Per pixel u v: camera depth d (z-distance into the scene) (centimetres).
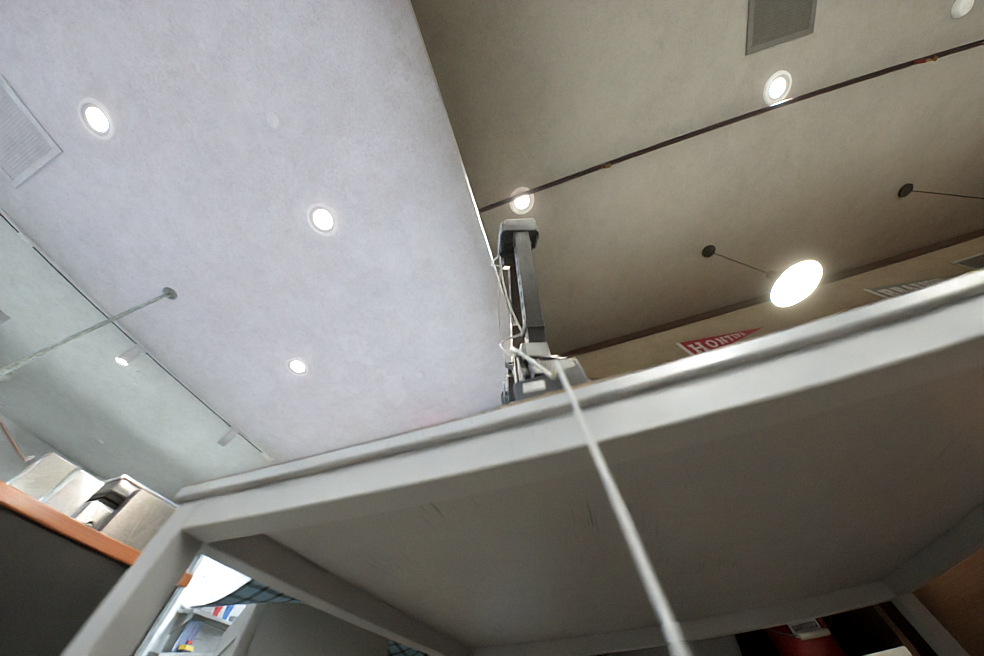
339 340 208.1
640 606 67.5
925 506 44.4
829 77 171.4
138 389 232.3
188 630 323.1
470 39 163.7
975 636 57.9
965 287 21.4
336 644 62.3
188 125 136.0
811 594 71.3
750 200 213.9
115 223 159.9
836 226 224.5
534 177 204.8
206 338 205.2
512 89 177.1
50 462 78.6
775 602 73.2
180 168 146.1
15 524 66.4
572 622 73.9
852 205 215.2
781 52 165.4
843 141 191.2
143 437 267.1
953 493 42.4
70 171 144.0
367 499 28.6
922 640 71.0
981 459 36.8
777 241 231.4
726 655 82.2
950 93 172.4
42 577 67.7
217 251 170.9
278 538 42.9
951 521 49.6
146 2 110.7
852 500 41.0
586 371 261.4
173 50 120.1
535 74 173.1
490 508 38.1
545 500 37.2
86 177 146.1
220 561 38.0
